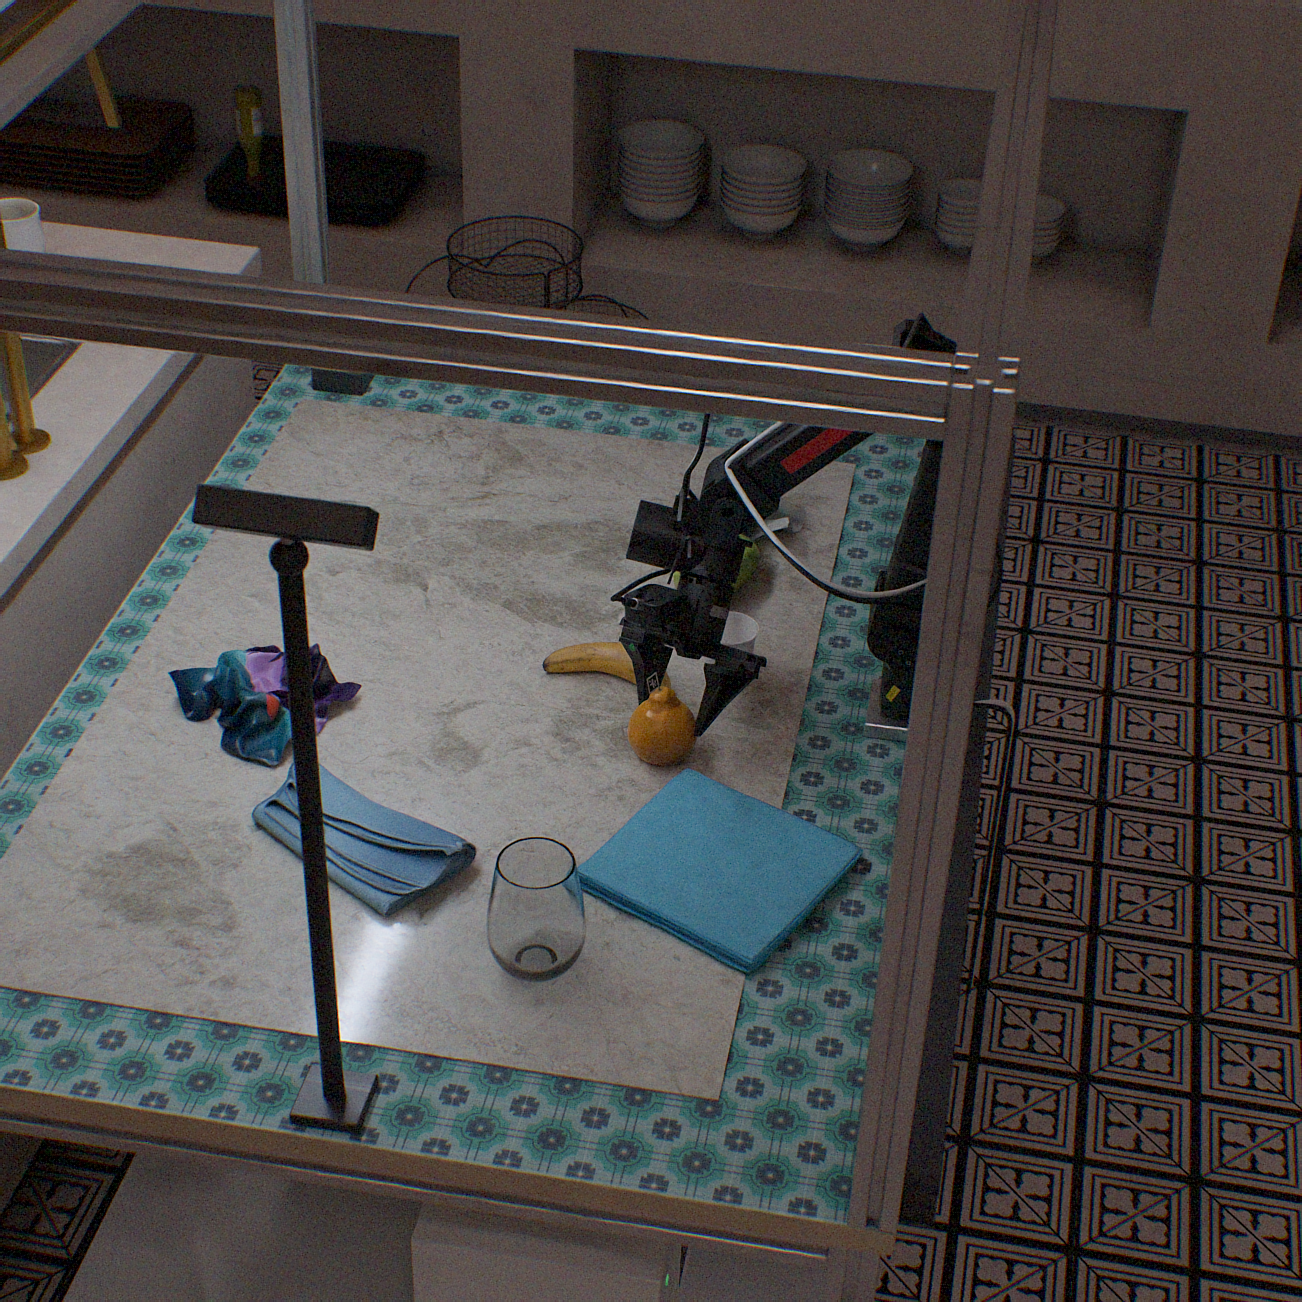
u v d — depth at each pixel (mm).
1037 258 4534
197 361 2867
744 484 2118
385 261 4568
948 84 4104
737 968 1974
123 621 2398
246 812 2138
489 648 2372
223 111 4846
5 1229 2745
